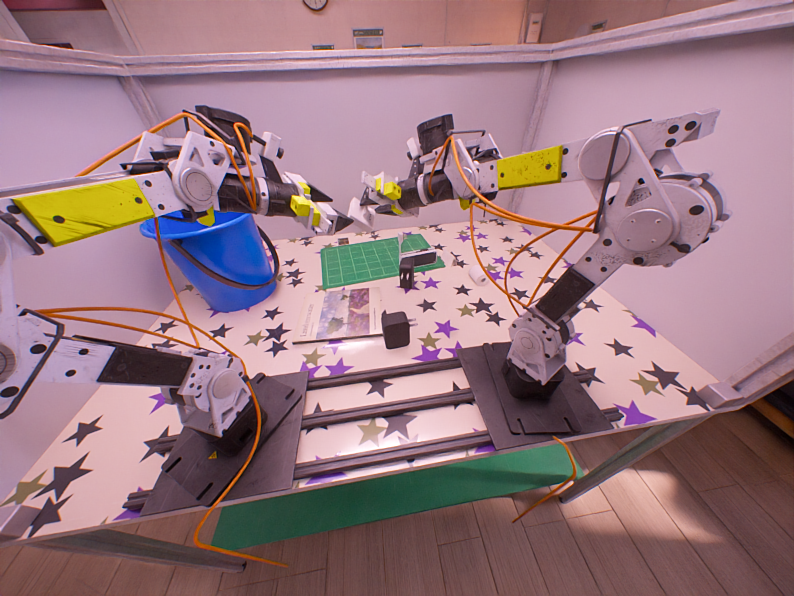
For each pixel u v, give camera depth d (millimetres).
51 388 508
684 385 546
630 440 1264
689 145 551
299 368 614
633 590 894
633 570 930
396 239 1114
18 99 513
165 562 676
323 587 925
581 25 2342
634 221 252
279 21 2373
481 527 1035
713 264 536
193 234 597
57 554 1017
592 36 695
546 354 419
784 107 423
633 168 240
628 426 485
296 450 449
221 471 419
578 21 2543
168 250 637
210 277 690
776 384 460
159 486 414
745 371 480
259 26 2375
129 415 537
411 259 810
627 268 719
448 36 2597
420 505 915
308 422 492
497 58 834
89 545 502
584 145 262
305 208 411
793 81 412
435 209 1174
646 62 611
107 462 469
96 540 520
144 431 510
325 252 1046
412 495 938
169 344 688
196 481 409
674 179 239
